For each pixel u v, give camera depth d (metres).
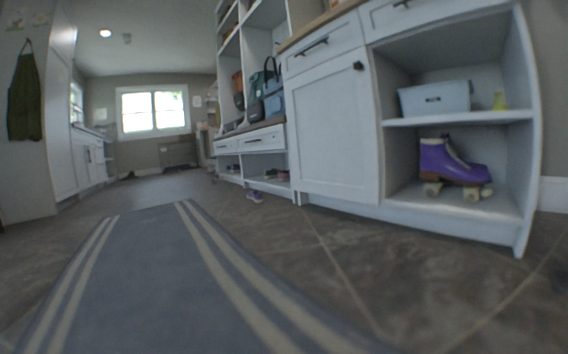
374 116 0.542
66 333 0.171
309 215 0.806
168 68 3.646
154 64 3.277
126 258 0.491
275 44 1.523
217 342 0.240
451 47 0.431
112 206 1.192
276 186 1.097
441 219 0.477
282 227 0.714
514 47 0.246
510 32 0.241
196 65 3.854
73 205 1.275
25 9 0.526
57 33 0.868
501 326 0.146
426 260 0.381
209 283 0.402
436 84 0.458
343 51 0.574
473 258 0.325
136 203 1.252
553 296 0.124
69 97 1.308
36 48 0.709
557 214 0.306
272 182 1.207
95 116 2.967
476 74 0.521
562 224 0.256
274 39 1.521
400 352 0.183
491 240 0.350
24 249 0.413
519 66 0.246
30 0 0.529
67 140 1.298
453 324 0.195
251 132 1.194
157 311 0.296
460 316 0.203
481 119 0.320
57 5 0.728
